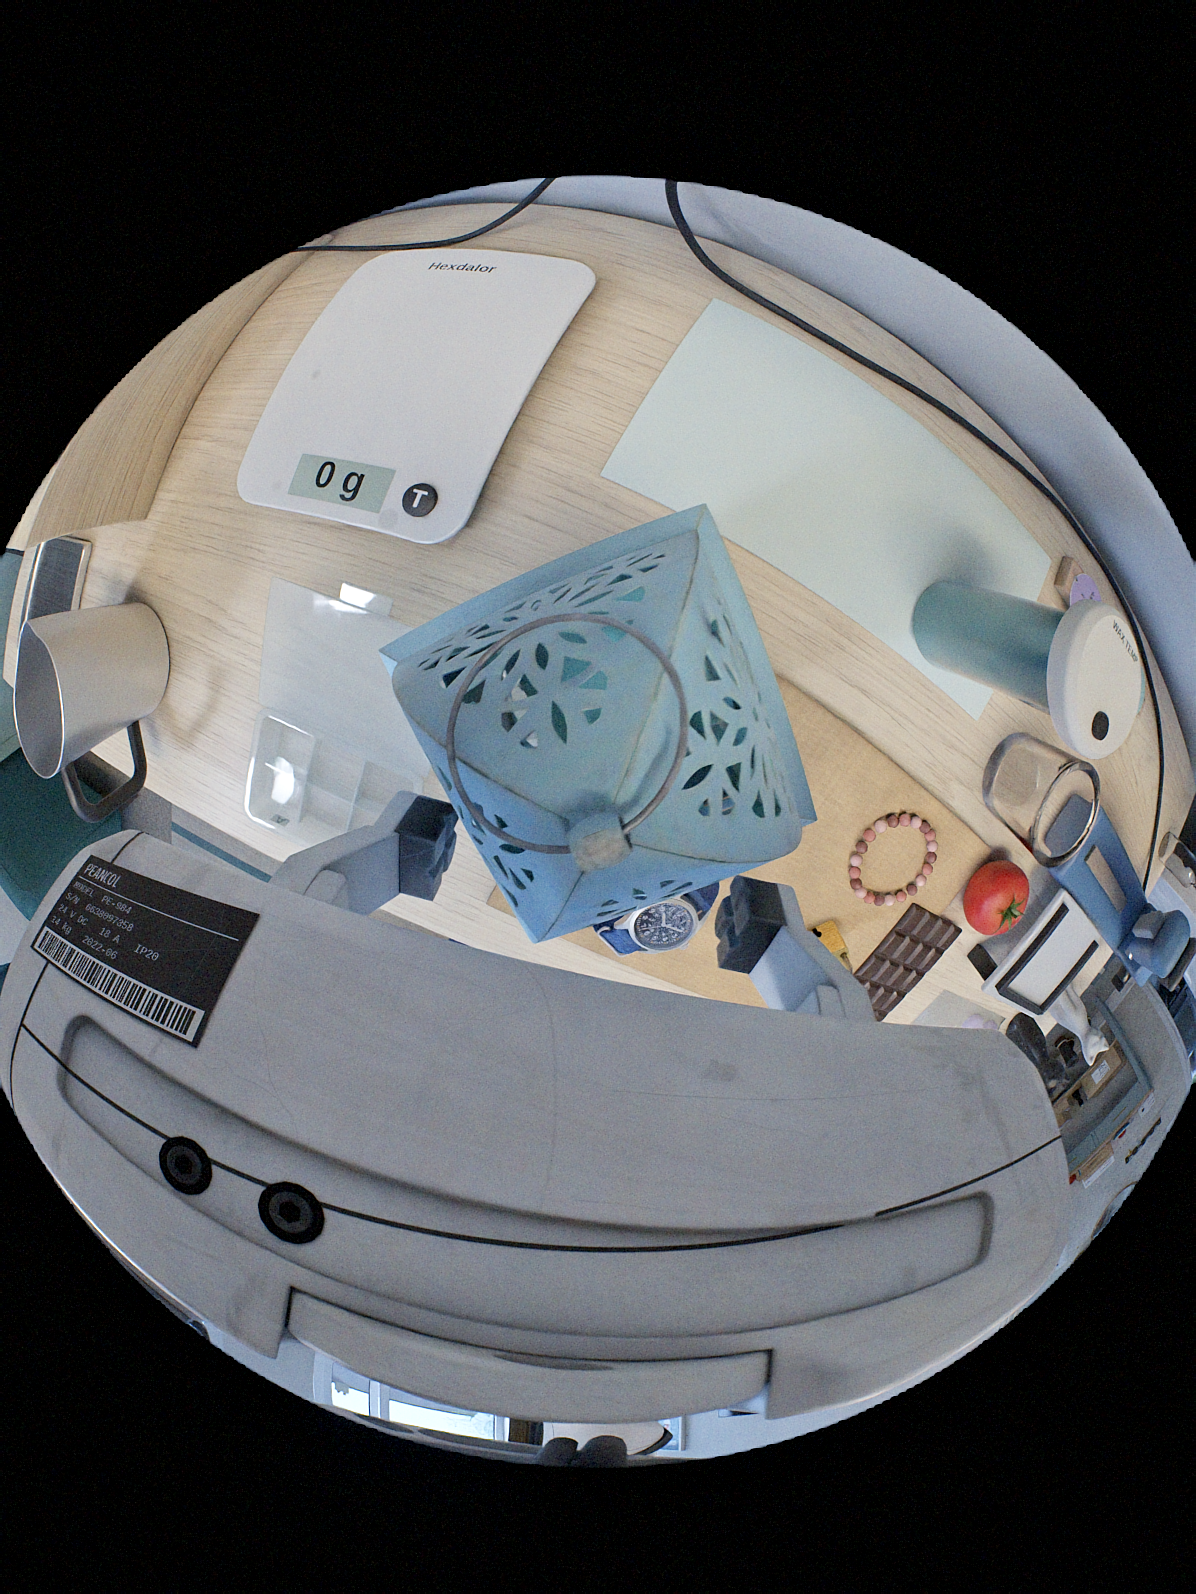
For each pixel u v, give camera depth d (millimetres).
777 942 111
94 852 62
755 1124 60
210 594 238
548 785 79
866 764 285
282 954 64
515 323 164
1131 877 284
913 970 360
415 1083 56
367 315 150
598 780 78
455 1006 66
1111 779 288
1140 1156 736
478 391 184
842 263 114
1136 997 1461
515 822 84
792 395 192
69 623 163
